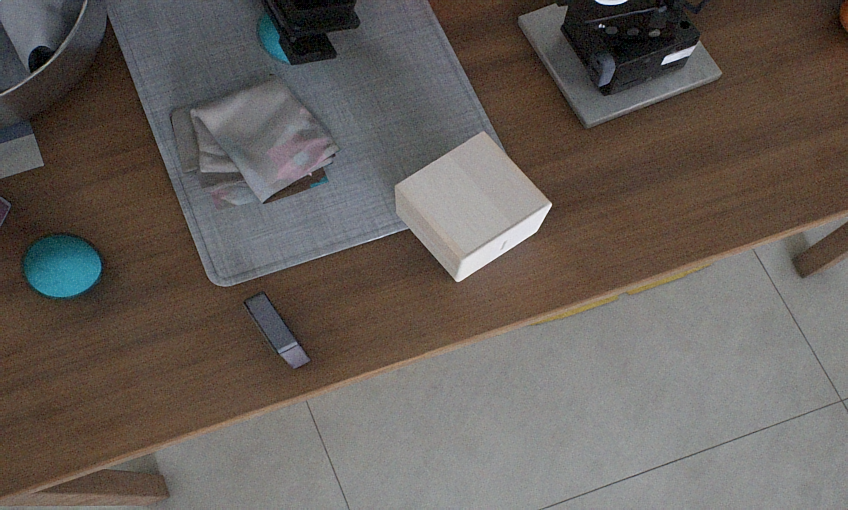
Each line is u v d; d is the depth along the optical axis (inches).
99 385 32.75
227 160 34.80
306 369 32.92
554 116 36.15
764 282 64.48
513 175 31.14
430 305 33.68
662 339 63.18
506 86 36.58
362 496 59.85
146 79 36.53
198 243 34.30
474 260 31.40
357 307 33.66
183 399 32.59
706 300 64.07
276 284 33.95
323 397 61.94
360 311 33.61
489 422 61.38
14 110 34.44
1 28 35.74
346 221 34.57
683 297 64.14
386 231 34.44
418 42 37.05
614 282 33.95
